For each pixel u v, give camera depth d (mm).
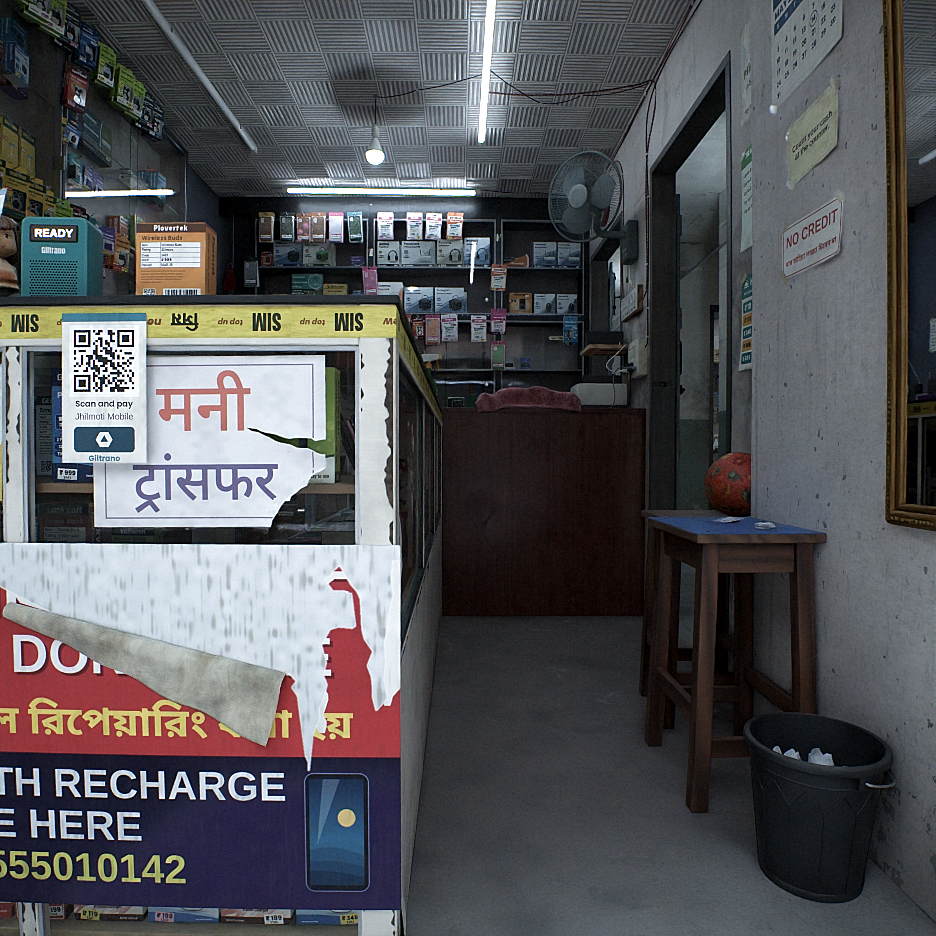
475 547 2890
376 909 778
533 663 2243
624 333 3278
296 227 4096
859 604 1175
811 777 999
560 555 2896
